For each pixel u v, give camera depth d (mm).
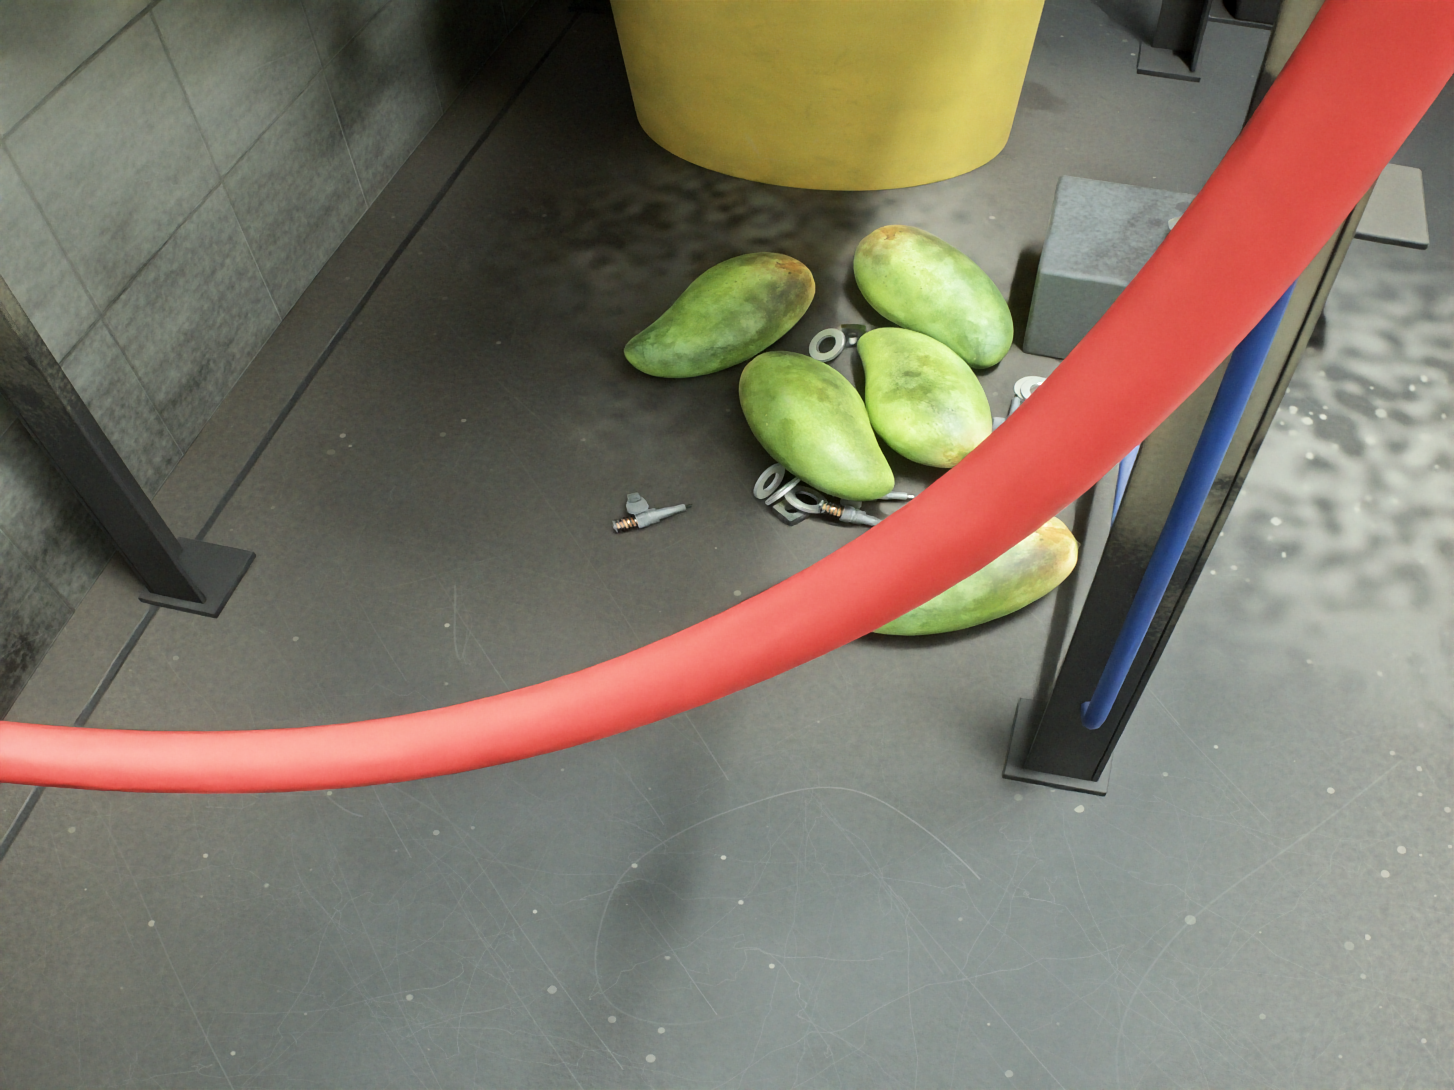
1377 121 127
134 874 714
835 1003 662
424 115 1128
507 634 811
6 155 675
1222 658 784
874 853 714
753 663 221
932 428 836
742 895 701
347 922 696
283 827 732
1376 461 877
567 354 961
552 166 1105
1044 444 172
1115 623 589
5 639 768
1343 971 659
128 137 769
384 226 1063
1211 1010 651
